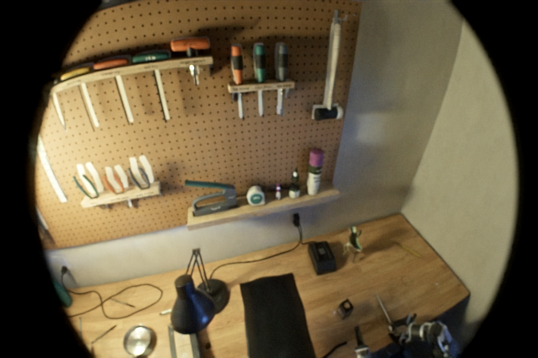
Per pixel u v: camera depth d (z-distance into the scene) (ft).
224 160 2.637
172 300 3.094
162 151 2.342
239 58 1.940
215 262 3.639
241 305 3.086
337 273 3.502
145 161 2.339
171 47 1.835
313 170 2.847
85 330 2.553
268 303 3.113
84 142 2.007
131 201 2.549
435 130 3.514
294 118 2.606
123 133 2.102
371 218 4.457
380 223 4.363
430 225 3.900
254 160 2.763
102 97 1.855
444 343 2.156
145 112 2.068
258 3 1.844
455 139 3.174
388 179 3.917
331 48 2.265
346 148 3.205
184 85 2.051
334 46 2.172
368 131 3.151
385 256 3.743
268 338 2.731
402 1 2.217
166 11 1.665
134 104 1.993
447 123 3.265
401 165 3.815
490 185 2.700
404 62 2.682
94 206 2.393
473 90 2.716
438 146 3.509
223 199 2.958
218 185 2.578
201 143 2.432
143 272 3.376
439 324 2.258
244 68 2.134
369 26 2.302
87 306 2.856
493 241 2.702
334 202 3.808
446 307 2.954
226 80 2.147
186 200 2.788
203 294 1.948
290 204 2.880
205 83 2.102
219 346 2.645
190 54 1.806
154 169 2.425
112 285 3.193
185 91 2.084
